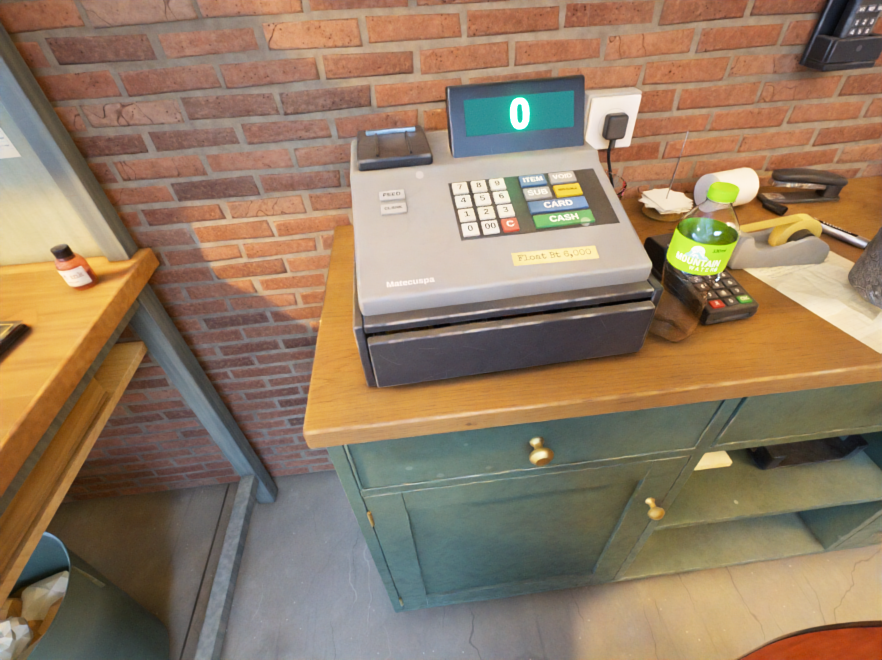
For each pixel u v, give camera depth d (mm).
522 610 1144
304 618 1152
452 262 496
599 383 534
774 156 872
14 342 639
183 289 931
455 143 582
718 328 597
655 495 774
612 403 526
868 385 608
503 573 983
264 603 1183
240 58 666
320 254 911
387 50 680
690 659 1053
